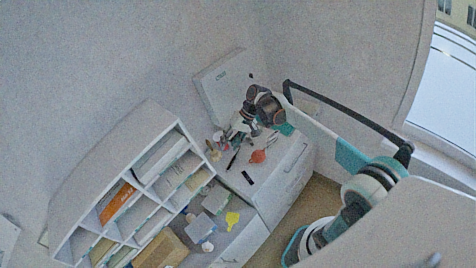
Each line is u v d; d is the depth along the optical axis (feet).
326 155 4.833
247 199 2.949
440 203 0.256
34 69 0.892
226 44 2.995
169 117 1.725
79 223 1.054
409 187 0.399
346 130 3.686
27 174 1.020
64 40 1.098
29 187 1.044
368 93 2.690
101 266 1.294
